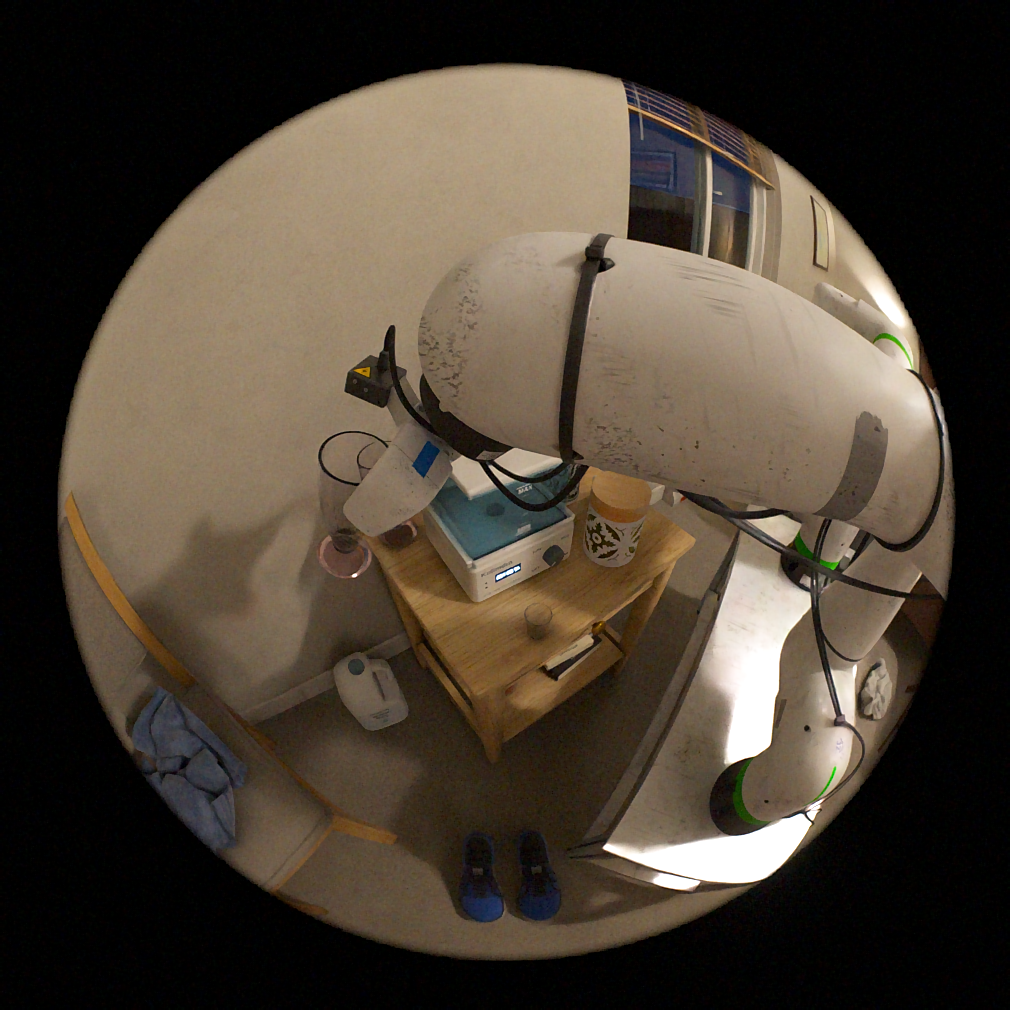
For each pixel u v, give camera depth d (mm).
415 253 627
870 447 108
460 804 892
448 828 839
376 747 1002
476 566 618
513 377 143
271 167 368
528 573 704
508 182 624
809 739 343
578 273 128
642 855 437
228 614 784
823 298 575
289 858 403
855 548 1103
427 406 319
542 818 863
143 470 514
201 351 495
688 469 144
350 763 958
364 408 752
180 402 513
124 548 539
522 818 864
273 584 829
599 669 1029
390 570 736
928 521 102
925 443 95
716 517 1685
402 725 1059
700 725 597
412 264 638
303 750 967
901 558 295
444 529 668
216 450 602
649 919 563
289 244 488
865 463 111
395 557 759
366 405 751
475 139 526
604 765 968
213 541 681
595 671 1025
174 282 391
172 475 562
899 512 114
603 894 672
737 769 486
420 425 360
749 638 717
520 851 736
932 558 110
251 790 482
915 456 99
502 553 633
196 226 353
